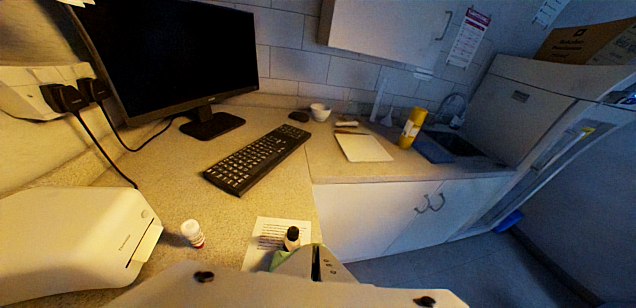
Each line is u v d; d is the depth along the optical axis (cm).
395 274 115.0
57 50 29.7
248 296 5.6
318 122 86.1
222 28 54.9
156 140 53.9
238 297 5.4
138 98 40.1
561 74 66.5
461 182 74.4
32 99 24.3
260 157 52.2
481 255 134.5
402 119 97.7
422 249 134.0
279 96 89.8
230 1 62.9
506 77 89.9
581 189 113.4
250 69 72.5
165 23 39.9
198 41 49.4
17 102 23.9
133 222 23.1
